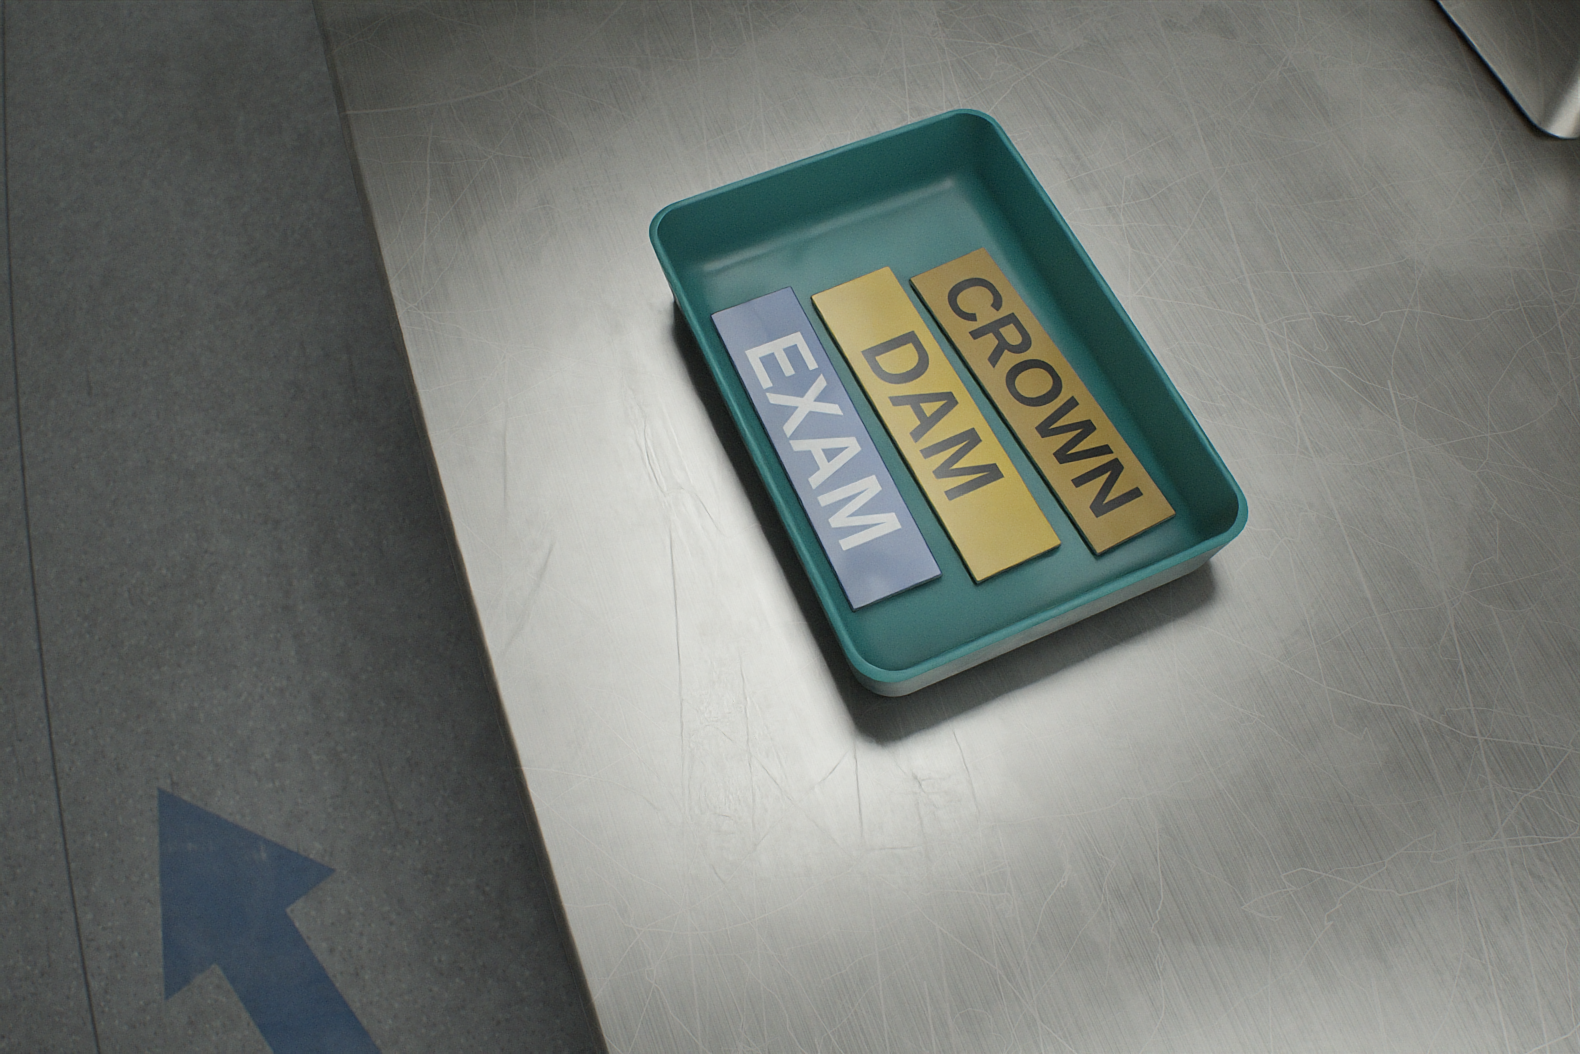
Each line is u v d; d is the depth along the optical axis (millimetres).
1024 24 492
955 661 351
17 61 1725
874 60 484
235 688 1307
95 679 1312
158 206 1593
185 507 1401
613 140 468
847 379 418
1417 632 380
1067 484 397
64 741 1282
